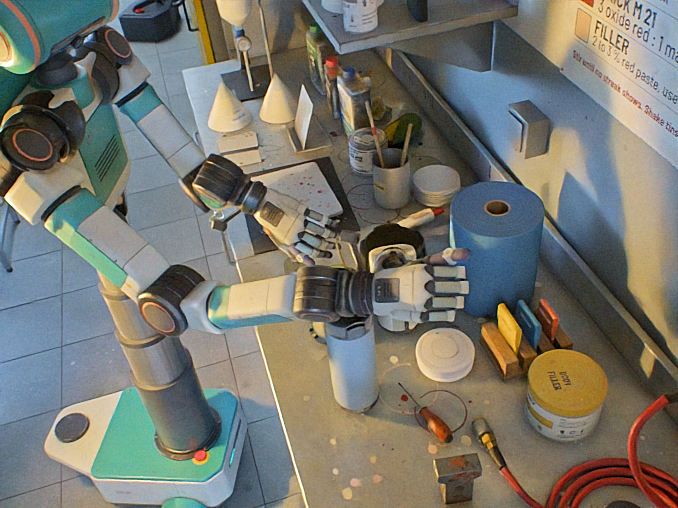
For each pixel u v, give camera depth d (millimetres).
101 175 1358
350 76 1789
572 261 1345
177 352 1762
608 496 1068
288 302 1014
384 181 1588
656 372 1164
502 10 1333
